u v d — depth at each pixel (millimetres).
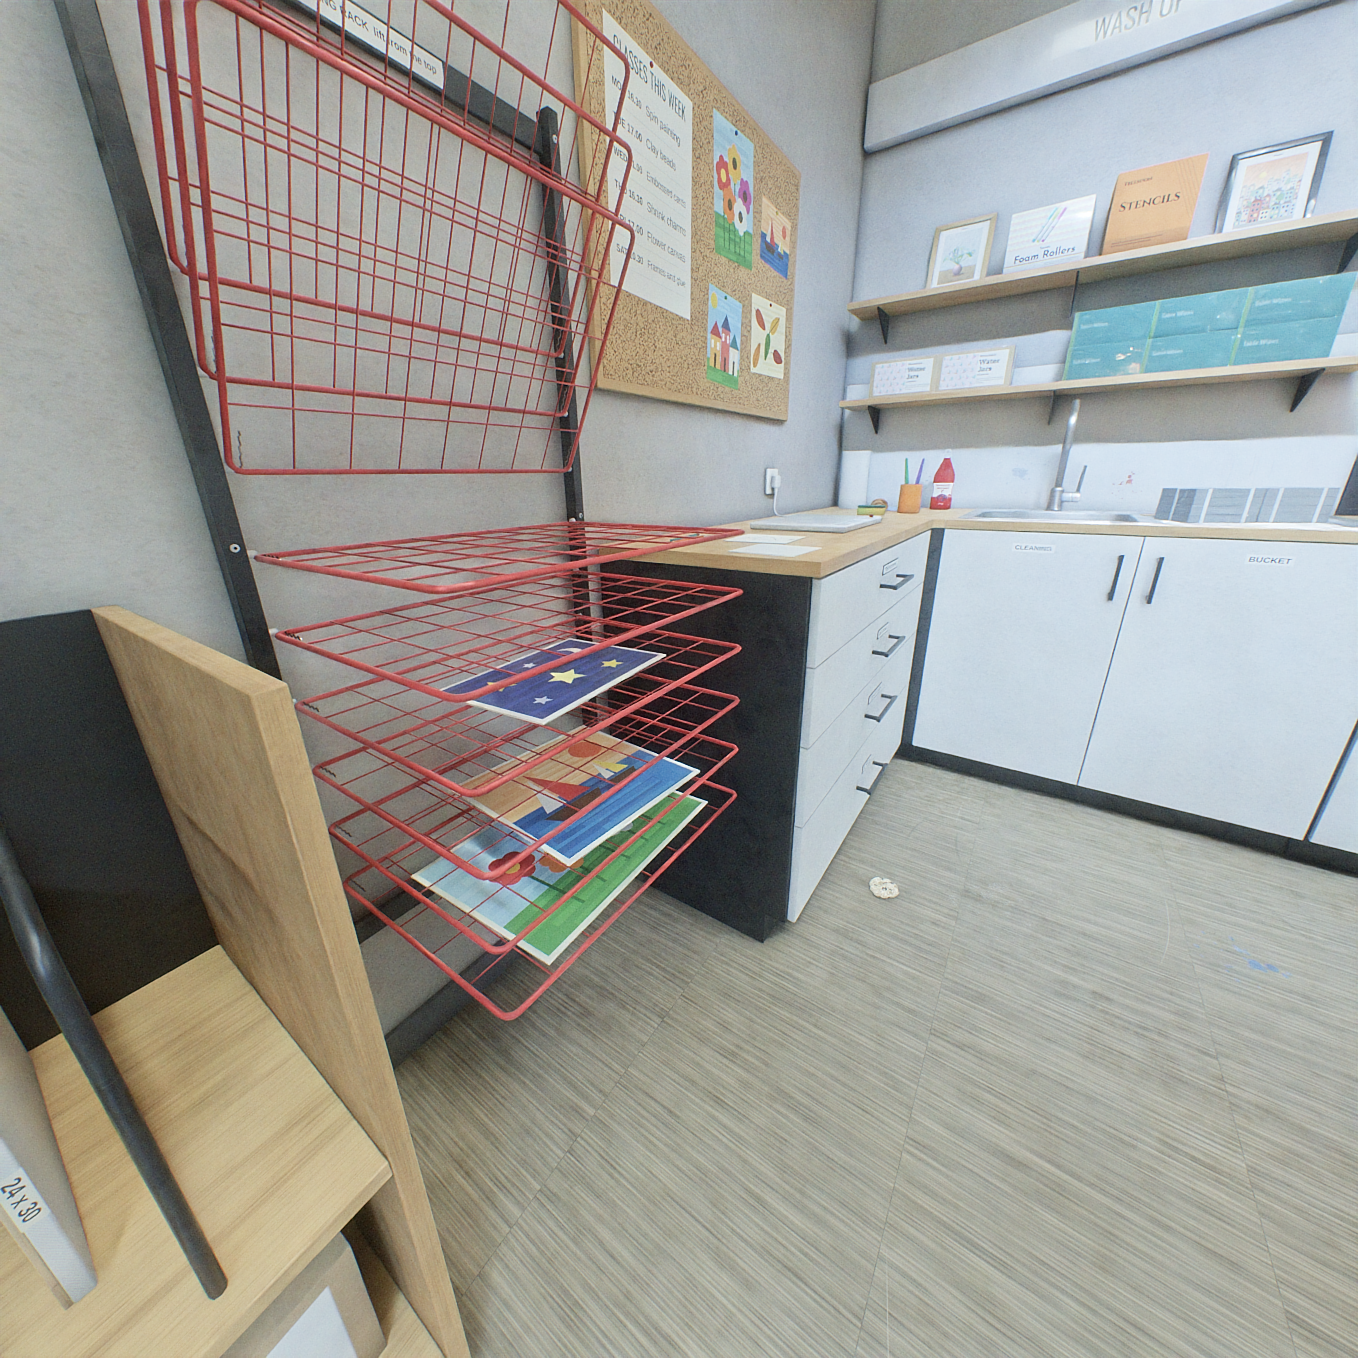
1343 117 1450
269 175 640
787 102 1551
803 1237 776
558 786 884
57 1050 587
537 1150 881
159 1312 400
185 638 455
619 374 1154
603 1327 697
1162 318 1622
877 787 1882
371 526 808
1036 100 1768
